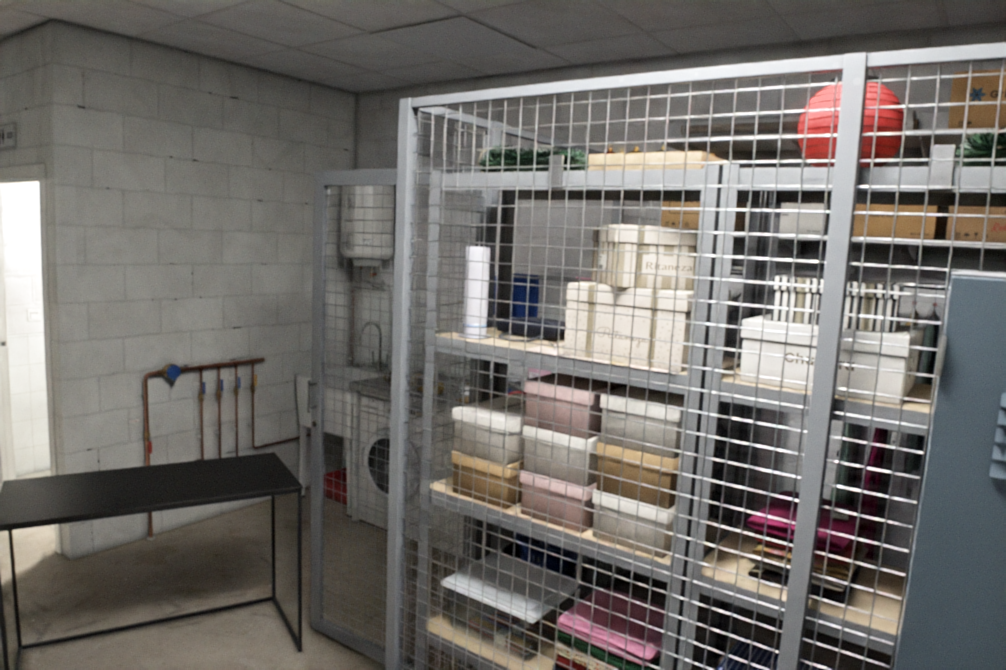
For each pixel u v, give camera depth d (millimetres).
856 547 1606
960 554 858
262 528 4228
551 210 4044
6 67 3673
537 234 4114
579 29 3198
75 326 3561
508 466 1958
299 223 4640
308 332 4810
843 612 1471
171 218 3916
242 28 3400
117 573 3561
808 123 1497
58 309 3483
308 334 4812
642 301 1676
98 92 3509
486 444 1928
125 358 3796
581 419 1806
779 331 1444
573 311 1794
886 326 1427
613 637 1857
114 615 3169
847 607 1404
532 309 3891
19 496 2591
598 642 1864
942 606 874
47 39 3337
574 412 1817
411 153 1997
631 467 1734
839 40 3078
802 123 1520
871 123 1414
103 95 3531
